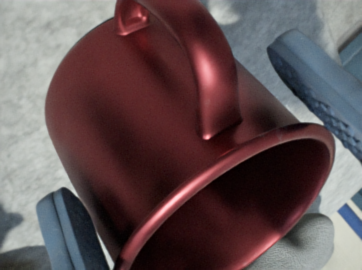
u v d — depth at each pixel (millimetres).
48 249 120
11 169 187
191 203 199
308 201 173
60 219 124
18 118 171
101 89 143
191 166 119
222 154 113
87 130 142
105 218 134
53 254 118
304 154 165
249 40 215
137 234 115
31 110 172
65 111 152
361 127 101
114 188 130
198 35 109
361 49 1800
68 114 151
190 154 121
